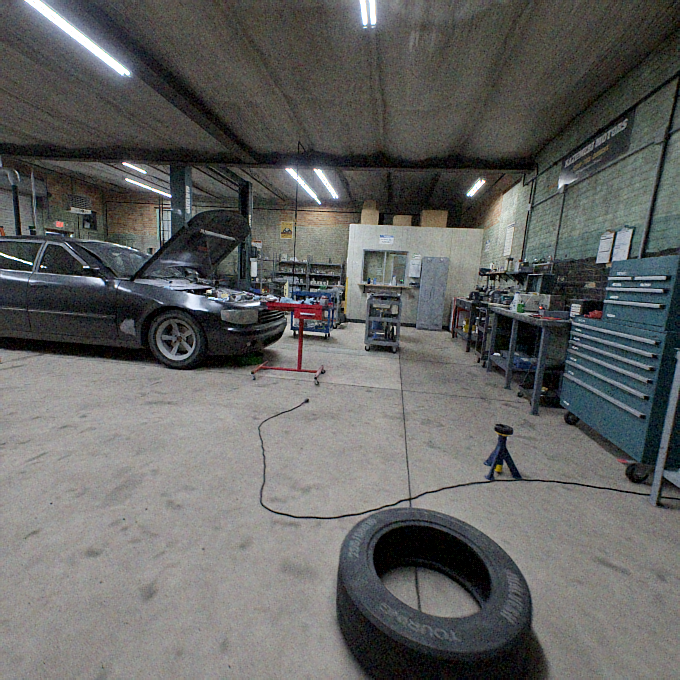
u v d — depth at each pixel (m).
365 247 9.522
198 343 4.182
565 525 1.894
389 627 1.067
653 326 2.309
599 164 4.035
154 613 1.284
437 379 4.560
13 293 4.378
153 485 2.012
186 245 4.682
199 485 2.033
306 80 3.963
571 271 4.439
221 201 13.641
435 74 3.351
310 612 1.317
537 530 1.839
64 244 4.494
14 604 1.300
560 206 4.901
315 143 5.999
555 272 4.869
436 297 9.018
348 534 1.431
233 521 1.760
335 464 2.342
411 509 1.605
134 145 6.633
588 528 1.885
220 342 4.152
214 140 6.097
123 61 3.610
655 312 2.299
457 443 2.765
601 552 1.721
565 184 4.736
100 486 1.981
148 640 1.195
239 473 2.174
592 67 3.348
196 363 4.263
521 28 3.100
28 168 11.477
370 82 4.018
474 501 2.043
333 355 5.578
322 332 6.923
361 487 2.105
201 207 13.779
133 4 3.075
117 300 4.211
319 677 1.114
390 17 2.928
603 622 1.365
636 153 3.433
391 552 1.609
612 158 3.801
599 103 4.175
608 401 2.659
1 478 2.014
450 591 1.443
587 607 1.422
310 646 1.201
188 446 2.467
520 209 6.484
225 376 4.132
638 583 1.559
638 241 3.284
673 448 2.255
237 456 2.370
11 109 5.396
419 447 2.657
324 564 1.533
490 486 2.206
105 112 5.308
